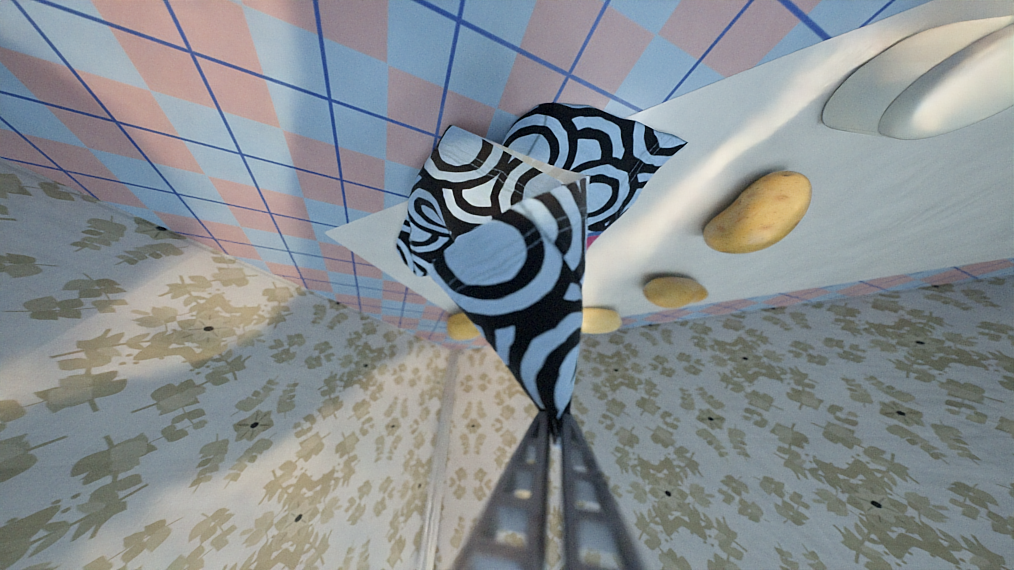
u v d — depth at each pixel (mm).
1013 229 281
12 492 153
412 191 199
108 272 214
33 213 193
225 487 230
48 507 161
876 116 144
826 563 258
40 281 186
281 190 219
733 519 300
